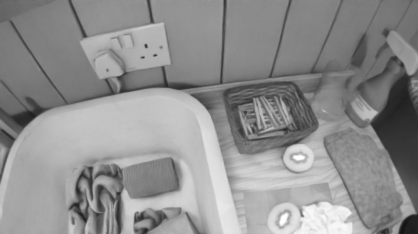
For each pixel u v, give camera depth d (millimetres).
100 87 385
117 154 372
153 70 384
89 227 267
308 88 477
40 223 235
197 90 419
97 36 287
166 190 319
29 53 276
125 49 319
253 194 346
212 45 363
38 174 267
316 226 288
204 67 404
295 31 366
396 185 335
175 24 313
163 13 293
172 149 378
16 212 199
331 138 395
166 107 306
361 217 294
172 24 312
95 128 313
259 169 376
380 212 272
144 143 365
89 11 257
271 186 355
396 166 830
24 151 247
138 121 323
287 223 281
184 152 360
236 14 319
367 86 371
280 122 370
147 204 331
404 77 588
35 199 244
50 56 295
